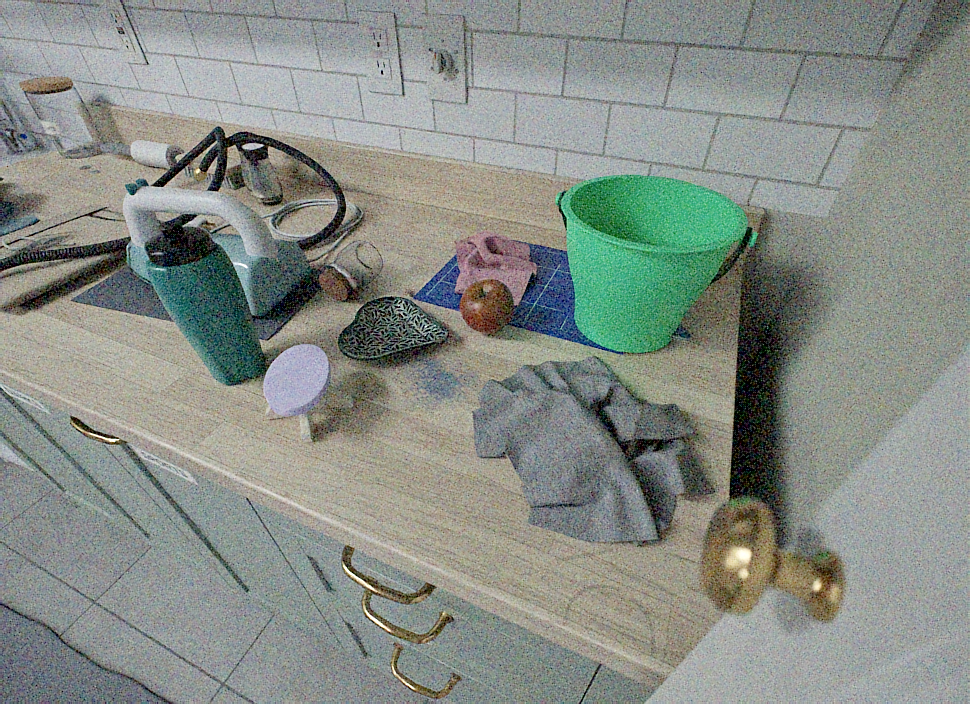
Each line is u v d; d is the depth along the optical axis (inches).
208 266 17.17
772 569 4.91
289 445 18.29
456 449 18.19
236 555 35.61
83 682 42.53
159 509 35.04
